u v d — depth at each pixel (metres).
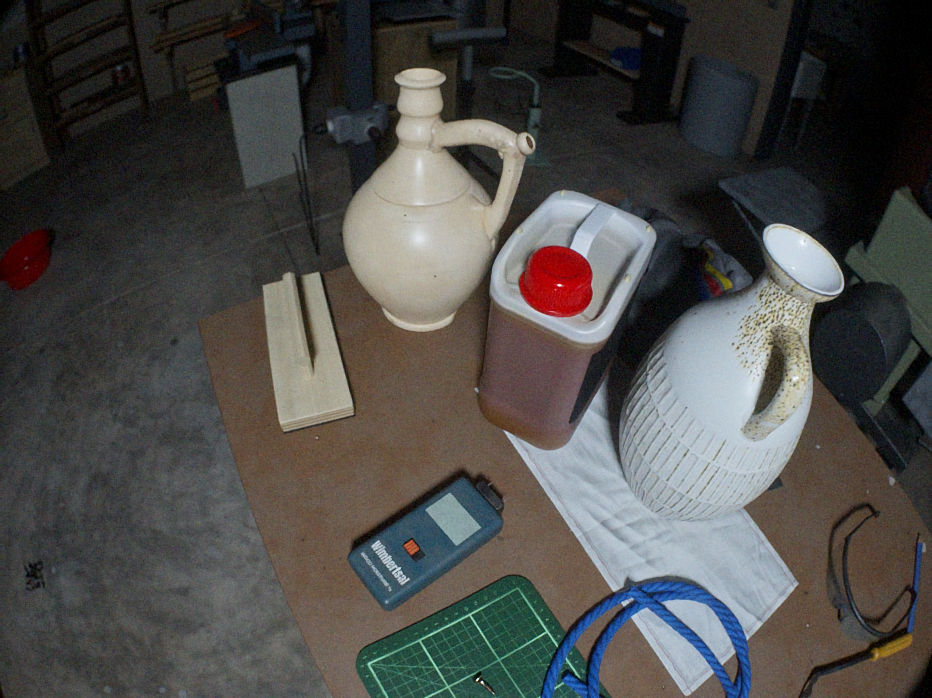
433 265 0.516
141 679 1.000
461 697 0.375
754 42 2.465
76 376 1.632
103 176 2.635
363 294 0.677
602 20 3.578
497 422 0.535
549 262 0.397
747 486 0.363
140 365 1.679
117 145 2.930
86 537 1.243
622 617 0.414
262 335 0.628
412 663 0.394
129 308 1.864
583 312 0.409
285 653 1.117
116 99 2.963
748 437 0.334
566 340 0.405
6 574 1.092
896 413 0.774
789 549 0.454
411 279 0.525
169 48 2.889
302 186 2.403
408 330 0.639
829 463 0.520
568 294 0.386
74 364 1.669
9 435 1.433
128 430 1.503
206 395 1.610
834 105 3.942
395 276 0.525
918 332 0.579
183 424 1.534
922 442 0.704
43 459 1.392
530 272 0.395
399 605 0.424
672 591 0.429
